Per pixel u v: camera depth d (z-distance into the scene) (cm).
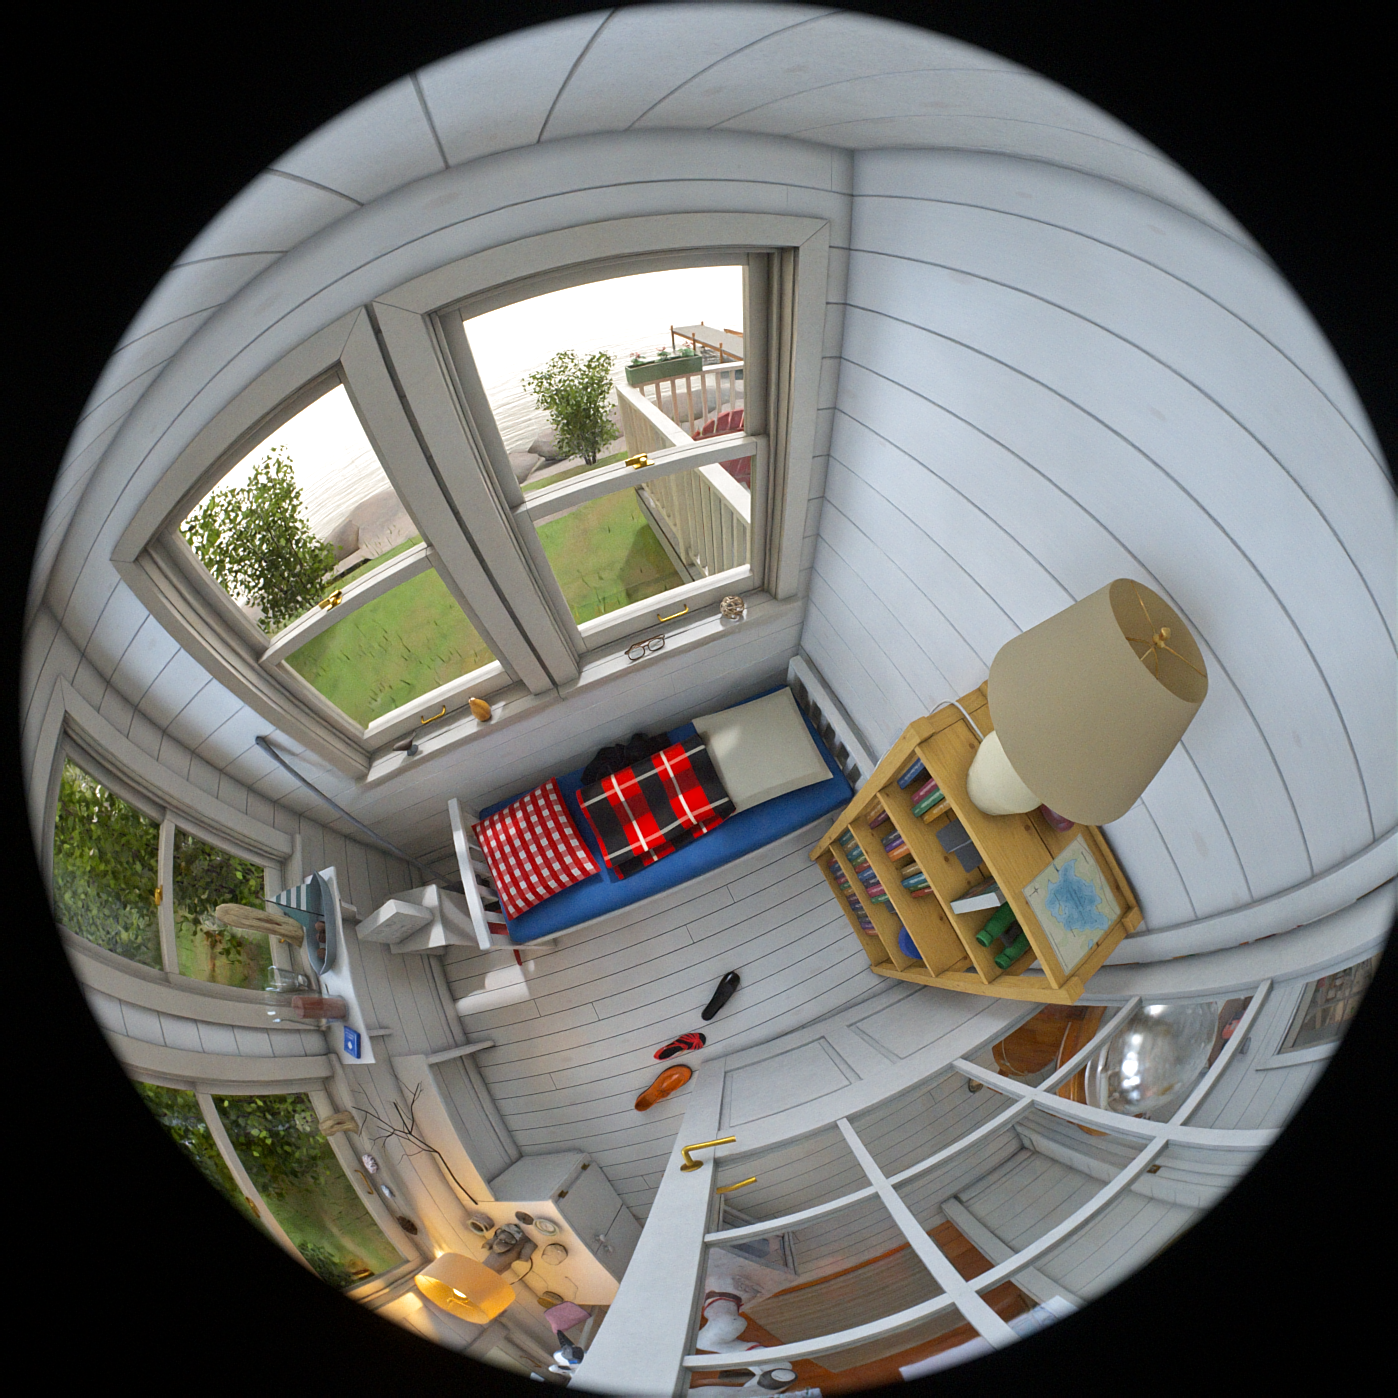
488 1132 102.4
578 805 152.1
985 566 71.2
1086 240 16.6
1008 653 48.1
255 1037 39.1
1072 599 55.0
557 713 139.9
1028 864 60.4
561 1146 111.5
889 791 95.7
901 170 28.1
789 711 158.4
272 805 94.6
